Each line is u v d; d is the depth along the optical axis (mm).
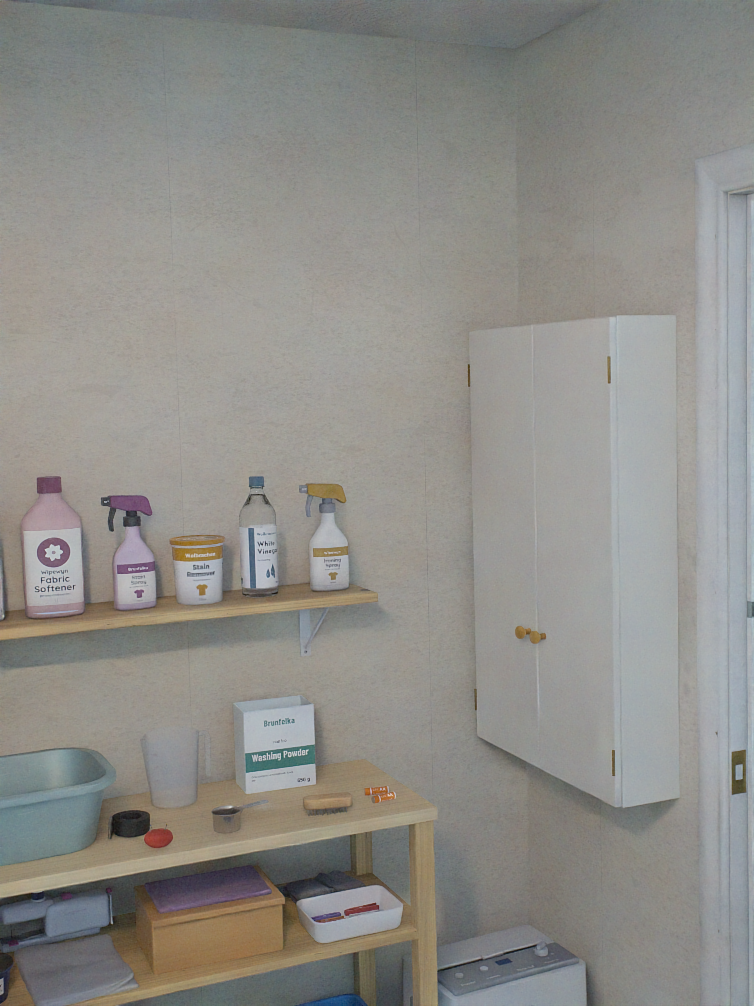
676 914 2501
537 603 2635
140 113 2545
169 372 2604
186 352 2616
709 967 2385
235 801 2545
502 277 2896
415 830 2477
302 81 2675
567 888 2877
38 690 2544
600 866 2744
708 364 2283
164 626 2637
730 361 2256
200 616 2454
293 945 2444
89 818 2292
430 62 2788
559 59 2703
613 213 2554
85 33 2492
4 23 2431
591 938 2796
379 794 2564
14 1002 2251
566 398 2478
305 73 2676
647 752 2427
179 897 2396
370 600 2596
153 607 2495
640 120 2454
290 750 2613
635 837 2615
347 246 2741
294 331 2706
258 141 2646
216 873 2508
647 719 2422
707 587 2321
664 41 2372
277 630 2738
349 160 2729
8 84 2442
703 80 2276
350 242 2743
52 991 2263
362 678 2826
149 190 2563
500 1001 2607
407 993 2741
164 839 2296
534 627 2646
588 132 2619
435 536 2874
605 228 2582
